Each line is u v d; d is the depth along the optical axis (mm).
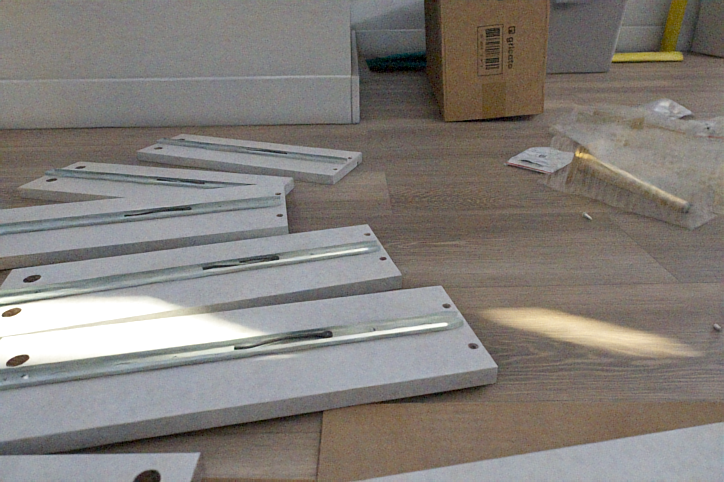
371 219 606
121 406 313
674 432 289
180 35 956
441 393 346
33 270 475
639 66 1689
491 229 577
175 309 415
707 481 261
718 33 1854
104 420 302
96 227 542
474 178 730
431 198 663
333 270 469
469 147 870
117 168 743
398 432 310
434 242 550
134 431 304
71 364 350
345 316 401
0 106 995
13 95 986
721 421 315
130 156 845
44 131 1001
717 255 517
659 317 422
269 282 451
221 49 969
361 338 368
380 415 323
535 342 394
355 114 1015
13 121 1009
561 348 388
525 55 964
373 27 1998
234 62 980
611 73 1565
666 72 1570
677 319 419
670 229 572
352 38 1685
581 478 263
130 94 989
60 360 356
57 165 806
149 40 959
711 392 344
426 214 617
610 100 1205
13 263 501
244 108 1006
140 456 279
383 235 567
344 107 1008
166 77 991
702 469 267
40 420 303
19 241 521
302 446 308
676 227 577
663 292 456
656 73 1555
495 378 345
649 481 261
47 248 507
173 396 320
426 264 507
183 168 786
